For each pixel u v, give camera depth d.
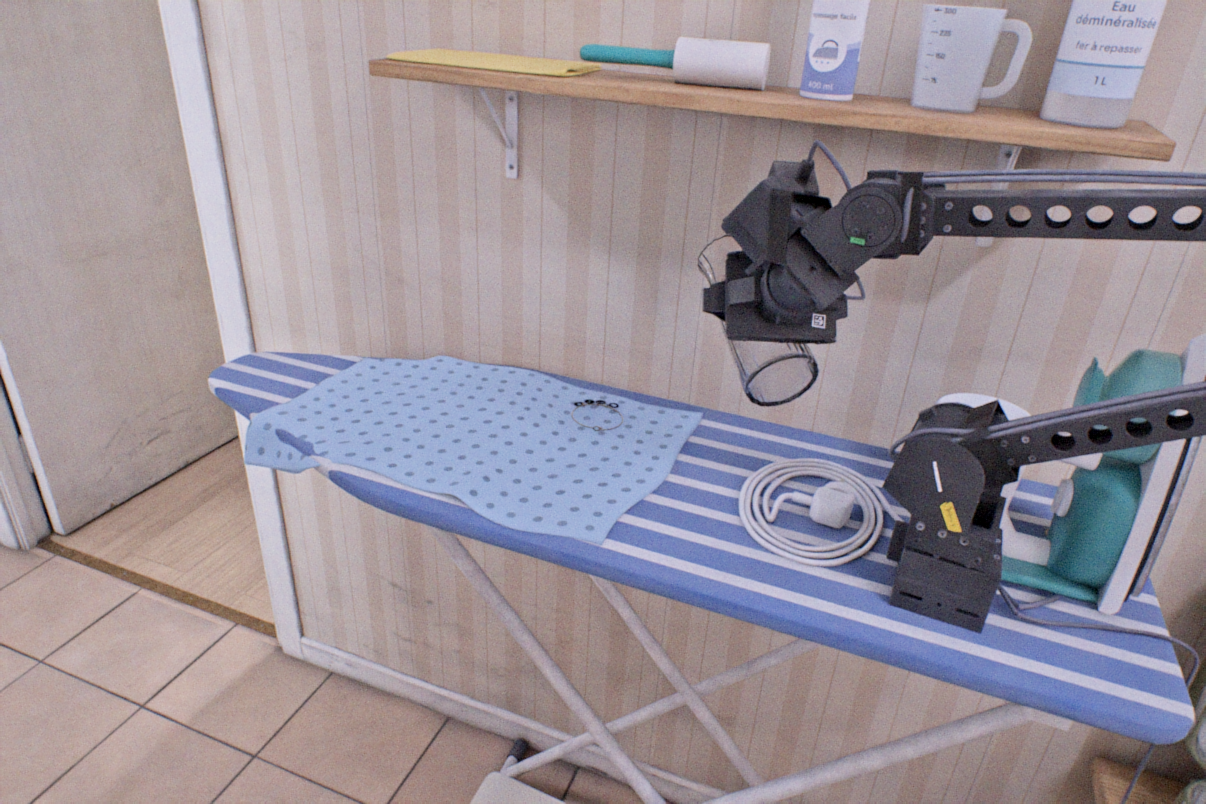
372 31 1.116
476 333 1.268
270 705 1.703
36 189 1.876
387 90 1.146
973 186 0.922
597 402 1.108
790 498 0.932
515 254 1.182
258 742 1.621
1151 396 0.600
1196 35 0.794
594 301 1.166
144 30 2.029
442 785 1.558
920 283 0.988
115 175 2.046
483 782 1.425
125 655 1.802
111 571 2.039
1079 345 0.952
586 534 0.848
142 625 1.885
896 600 0.772
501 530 0.850
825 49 0.826
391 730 1.664
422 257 1.245
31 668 1.758
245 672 1.778
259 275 1.387
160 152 2.147
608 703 1.517
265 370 1.150
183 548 2.137
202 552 2.127
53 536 2.152
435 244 1.226
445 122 1.134
